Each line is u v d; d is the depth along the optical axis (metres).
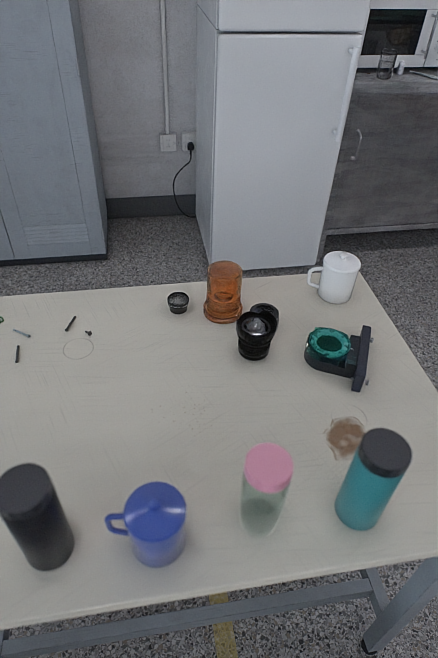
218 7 1.638
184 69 2.339
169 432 0.841
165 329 1.037
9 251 2.336
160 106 2.437
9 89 1.860
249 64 1.756
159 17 2.175
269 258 2.376
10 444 0.813
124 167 2.622
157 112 2.455
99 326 1.038
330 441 0.837
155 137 2.539
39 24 1.734
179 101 2.436
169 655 1.220
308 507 0.746
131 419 0.859
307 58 1.774
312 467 0.799
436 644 1.257
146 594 0.647
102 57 2.246
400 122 2.094
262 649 1.236
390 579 1.373
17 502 0.555
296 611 1.304
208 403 0.891
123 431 0.839
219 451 0.816
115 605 0.638
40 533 0.590
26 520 0.564
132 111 2.431
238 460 0.804
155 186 2.727
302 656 1.228
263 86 1.816
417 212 2.438
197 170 2.557
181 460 0.801
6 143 1.993
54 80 1.864
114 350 0.985
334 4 1.669
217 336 1.026
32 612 0.627
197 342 1.011
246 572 0.672
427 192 2.366
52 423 0.847
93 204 2.241
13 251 2.339
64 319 1.051
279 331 1.045
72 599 0.639
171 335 1.024
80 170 2.121
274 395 0.911
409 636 1.269
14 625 0.628
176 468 0.789
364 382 0.915
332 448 0.827
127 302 1.101
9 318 1.047
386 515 0.741
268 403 0.896
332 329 0.987
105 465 0.789
